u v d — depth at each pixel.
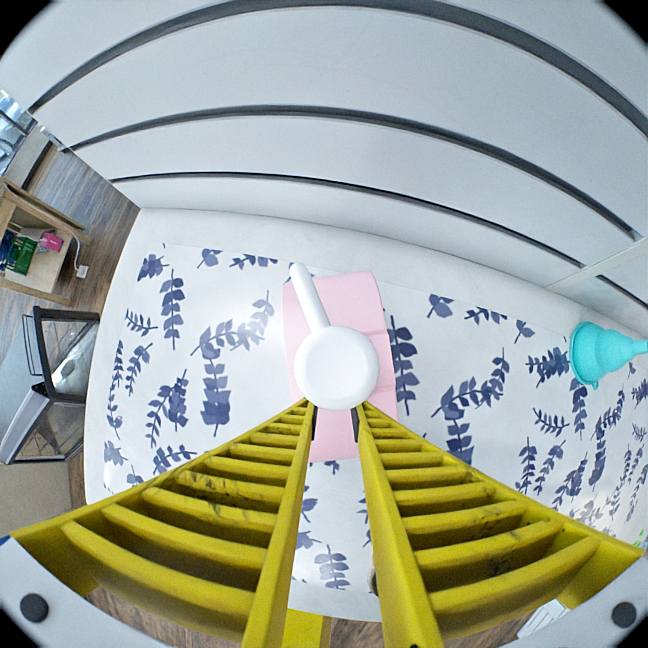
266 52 0.086
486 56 0.061
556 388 0.234
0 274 1.183
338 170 0.182
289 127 0.145
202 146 0.171
